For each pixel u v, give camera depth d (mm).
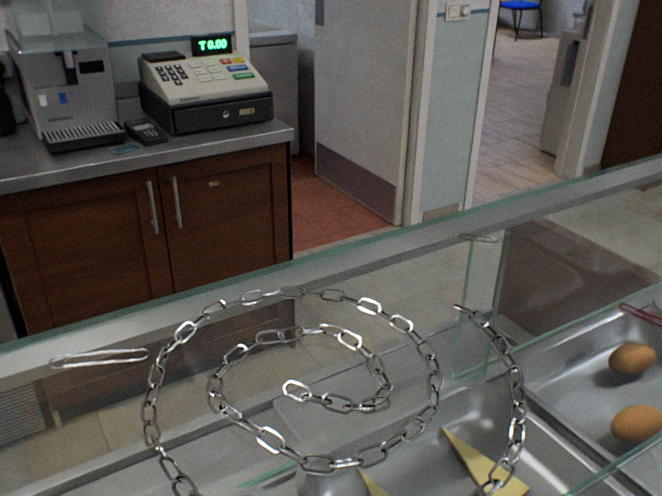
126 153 1726
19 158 1683
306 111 4207
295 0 3953
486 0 2926
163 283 1968
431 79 2958
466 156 3324
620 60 3668
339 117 3544
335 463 250
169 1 2169
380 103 3163
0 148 1750
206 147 1807
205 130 1911
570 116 3812
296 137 4140
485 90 3167
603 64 3582
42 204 1658
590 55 3598
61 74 1724
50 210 1684
